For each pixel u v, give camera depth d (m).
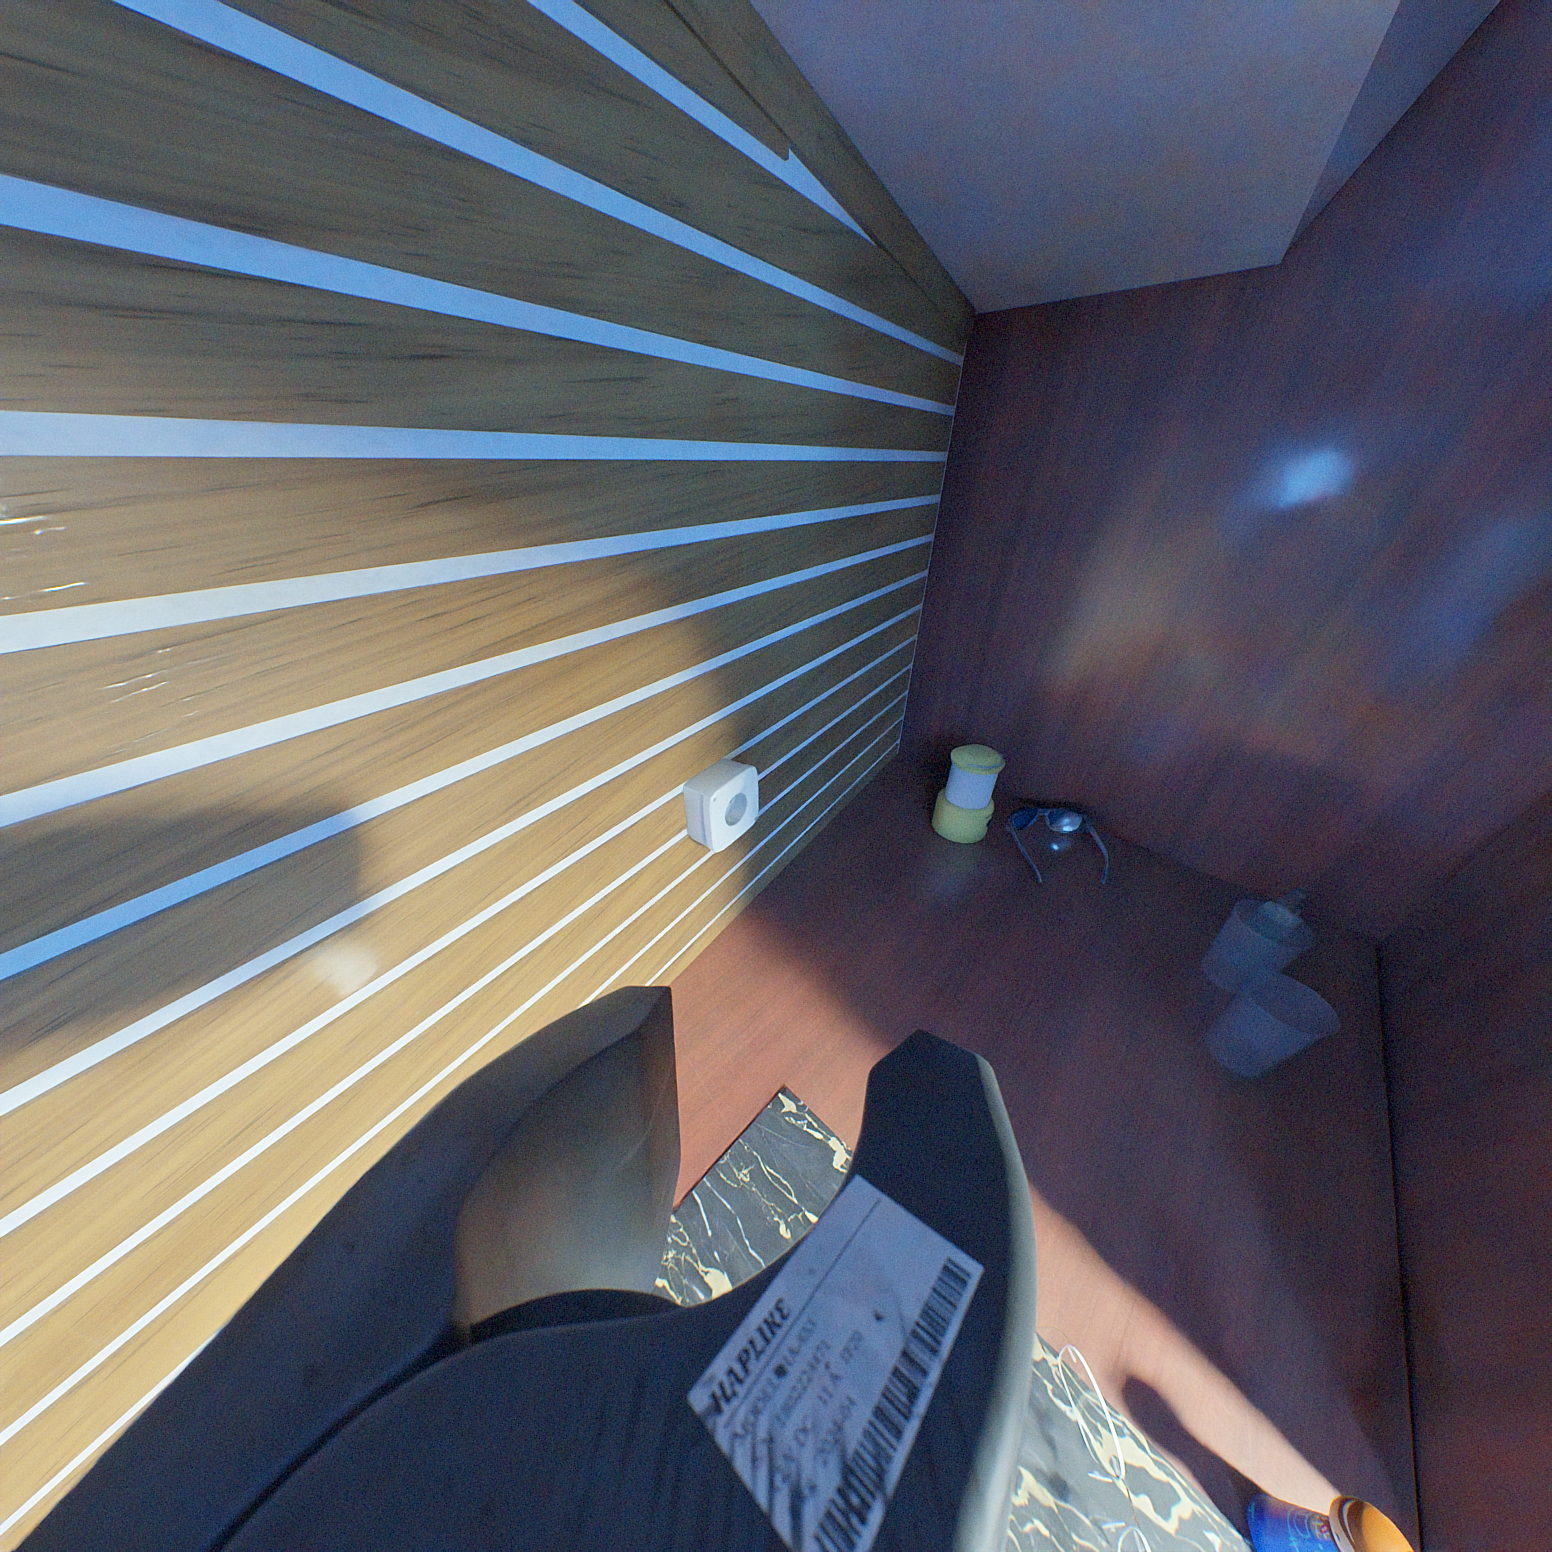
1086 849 0.840
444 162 0.220
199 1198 0.277
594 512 0.332
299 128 0.186
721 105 0.312
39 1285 0.232
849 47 0.322
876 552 0.705
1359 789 0.636
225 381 0.191
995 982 0.625
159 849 0.218
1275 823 0.710
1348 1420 0.341
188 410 0.186
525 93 0.235
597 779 0.417
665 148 0.294
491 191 0.236
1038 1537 0.301
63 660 0.182
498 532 0.288
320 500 0.223
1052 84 0.335
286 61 0.181
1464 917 0.554
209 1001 0.252
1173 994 0.613
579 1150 0.091
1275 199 0.422
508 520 0.290
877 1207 0.063
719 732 0.531
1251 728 0.684
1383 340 0.491
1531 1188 0.351
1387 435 0.512
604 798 0.425
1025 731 0.903
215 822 0.230
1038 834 0.873
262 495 0.208
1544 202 0.413
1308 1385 0.354
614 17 0.253
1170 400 0.606
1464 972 0.512
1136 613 0.718
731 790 0.517
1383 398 0.504
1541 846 0.504
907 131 0.387
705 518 0.415
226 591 0.212
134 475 0.181
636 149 0.281
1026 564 0.788
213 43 0.168
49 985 0.205
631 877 0.492
